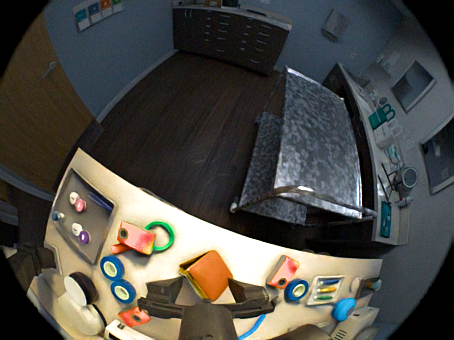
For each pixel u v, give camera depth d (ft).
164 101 4.954
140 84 5.208
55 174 2.337
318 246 3.668
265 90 6.039
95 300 0.416
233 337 0.201
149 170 3.891
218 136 4.664
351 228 3.506
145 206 0.887
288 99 2.304
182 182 3.920
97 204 0.798
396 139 2.477
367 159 2.473
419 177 1.375
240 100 5.489
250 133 4.904
